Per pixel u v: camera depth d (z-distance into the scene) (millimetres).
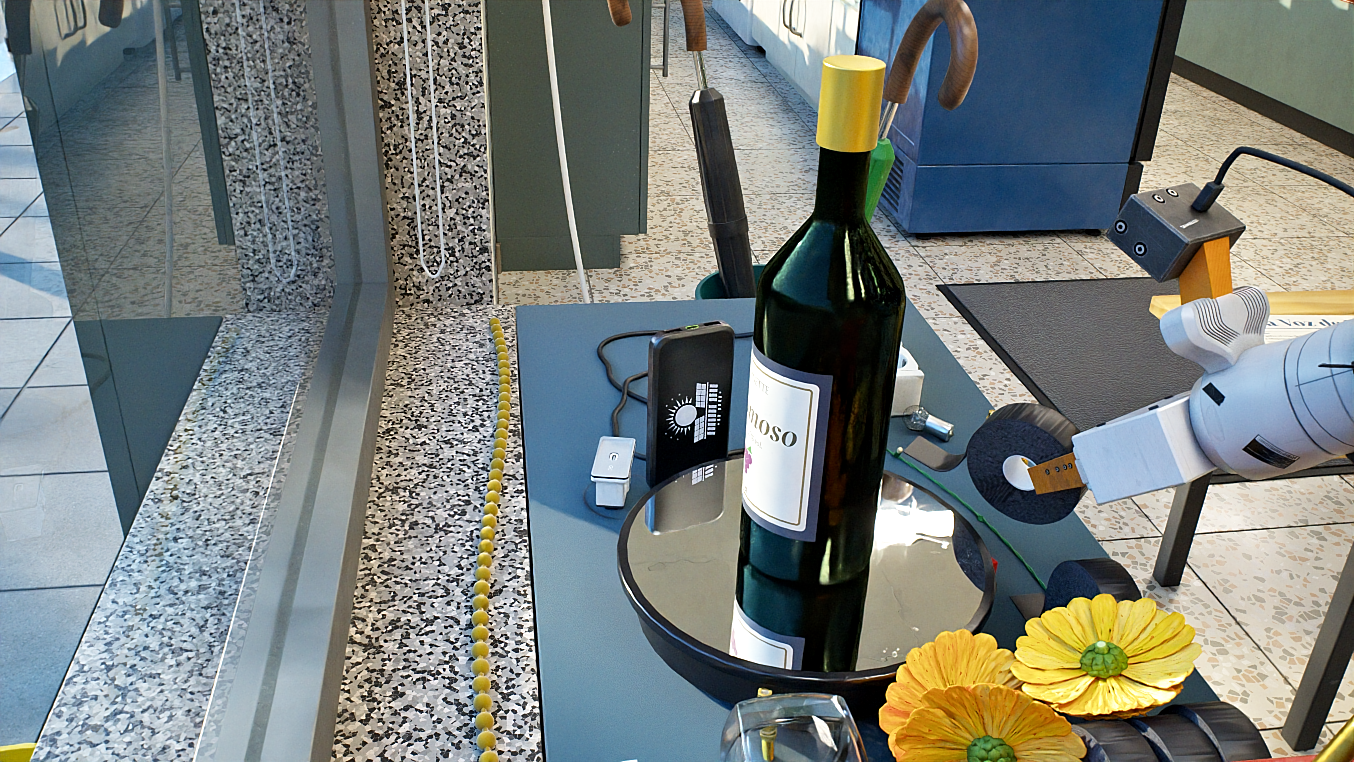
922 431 1016
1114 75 2713
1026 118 2730
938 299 2557
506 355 1094
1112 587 697
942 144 2729
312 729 617
